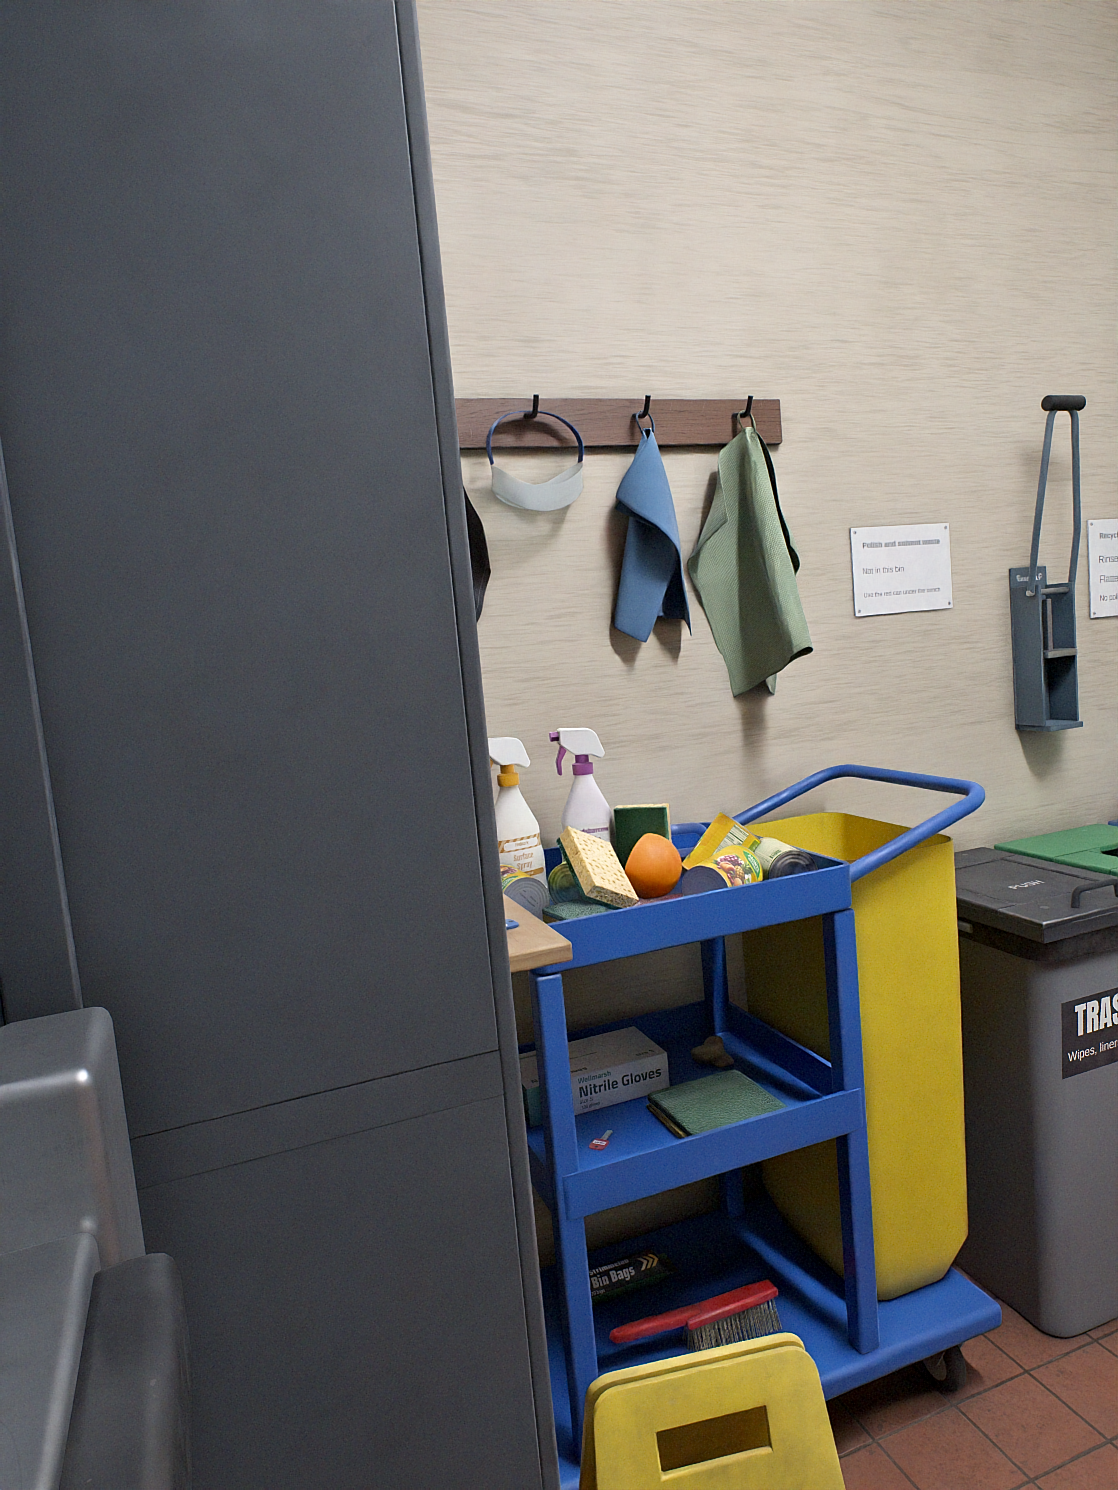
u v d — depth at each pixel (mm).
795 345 1798
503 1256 597
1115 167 2048
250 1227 541
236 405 510
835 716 1885
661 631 1738
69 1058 412
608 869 1397
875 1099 1467
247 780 525
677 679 1756
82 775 496
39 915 482
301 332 520
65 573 487
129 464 494
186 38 491
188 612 509
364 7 520
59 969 487
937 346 1914
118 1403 310
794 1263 1653
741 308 1753
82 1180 399
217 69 497
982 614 1999
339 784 543
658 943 1262
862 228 1834
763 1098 1447
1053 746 2093
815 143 1786
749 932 1686
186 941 519
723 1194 1796
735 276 1745
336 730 540
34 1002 484
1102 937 1558
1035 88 1959
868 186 1833
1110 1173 1633
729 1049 1682
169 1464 291
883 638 1913
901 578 1914
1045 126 1974
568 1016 1723
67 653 490
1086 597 2099
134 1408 308
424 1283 580
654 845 1438
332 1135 554
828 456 1840
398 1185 570
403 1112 568
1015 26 1931
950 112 1888
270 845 531
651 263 1685
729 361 1752
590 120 1628
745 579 1750
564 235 1625
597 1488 816
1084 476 2074
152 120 487
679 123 1686
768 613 1719
